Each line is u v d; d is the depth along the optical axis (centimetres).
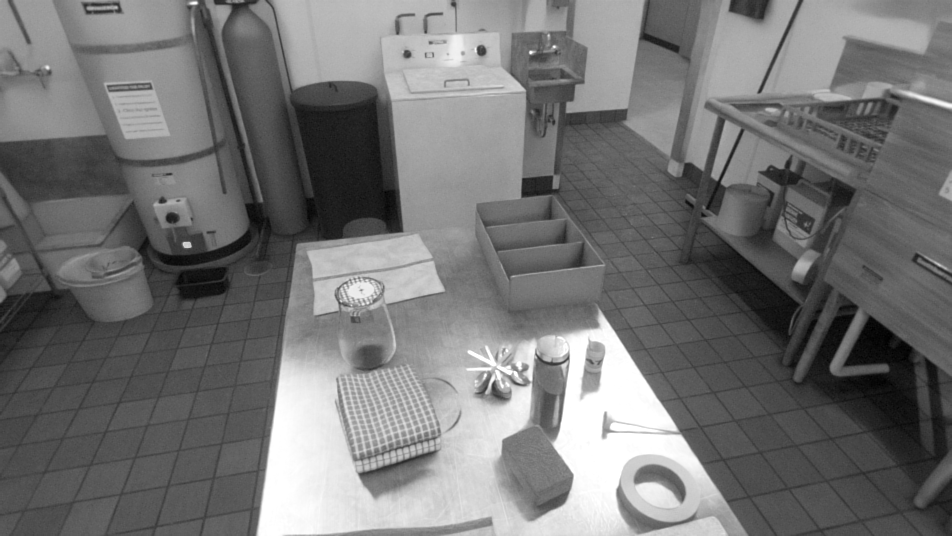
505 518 78.2
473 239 145.6
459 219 294.5
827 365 230.1
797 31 282.5
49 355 239.0
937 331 158.3
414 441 83.7
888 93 226.8
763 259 247.8
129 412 211.1
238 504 177.7
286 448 88.8
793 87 289.6
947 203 151.0
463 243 143.8
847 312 218.5
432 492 81.8
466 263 135.6
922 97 148.6
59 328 254.7
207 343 244.9
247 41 265.0
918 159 157.6
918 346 164.6
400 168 271.0
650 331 249.7
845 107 224.4
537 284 115.6
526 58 292.9
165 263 299.3
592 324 115.0
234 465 190.3
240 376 227.2
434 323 115.7
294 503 80.5
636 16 455.0
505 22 311.4
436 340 111.1
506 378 101.8
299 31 292.3
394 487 82.6
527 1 307.5
